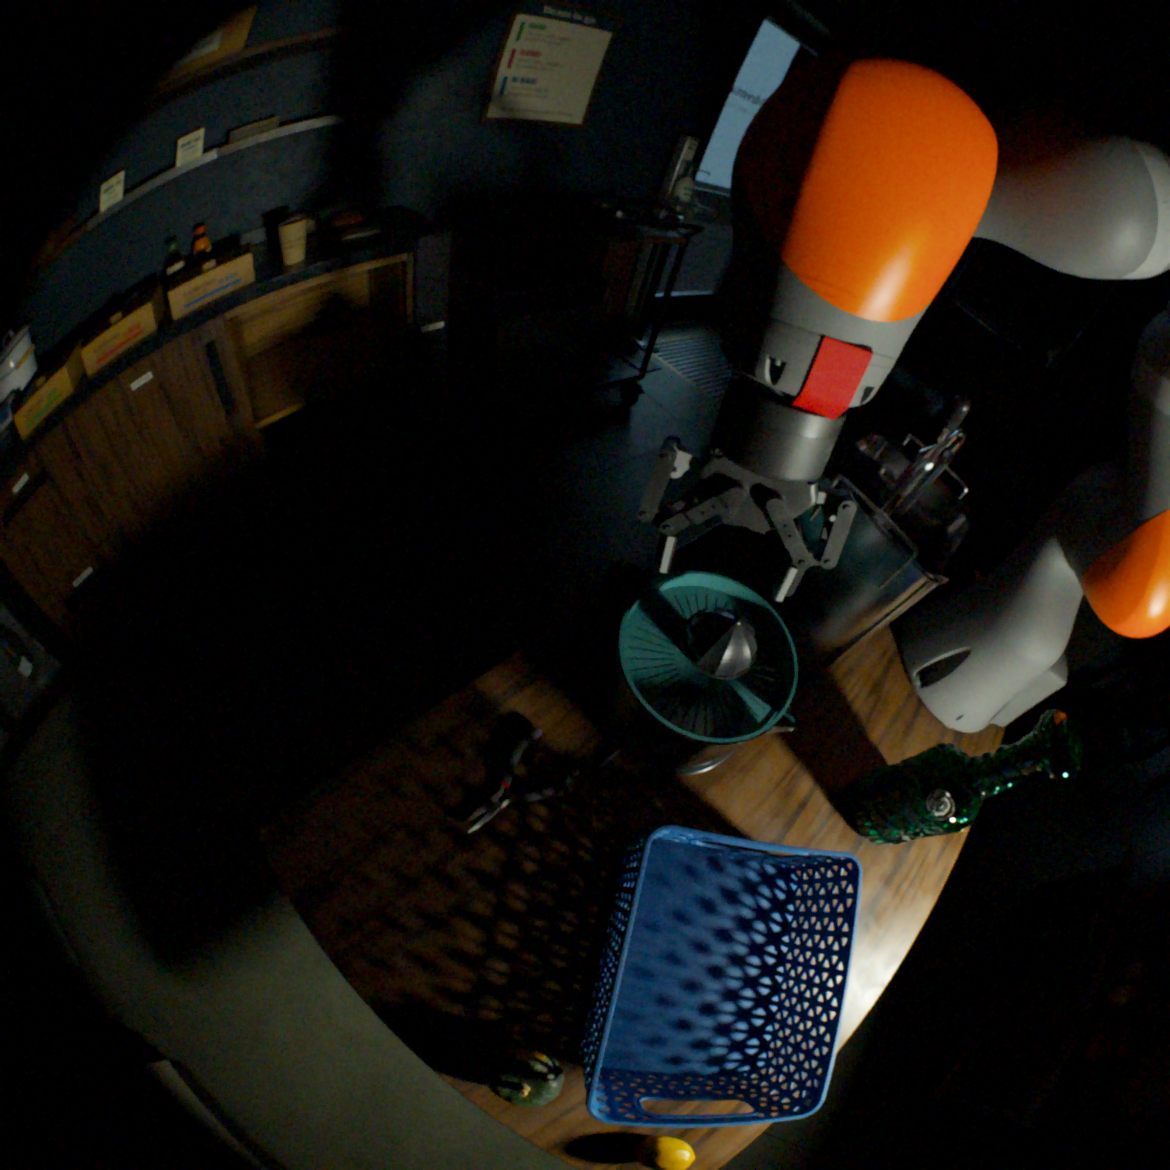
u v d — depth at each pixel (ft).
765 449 0.802
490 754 1.313
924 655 2.009
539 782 1.318
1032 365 6.658
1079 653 3.478
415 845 1.059
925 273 0.517
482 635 3.988
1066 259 0.539
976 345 12.421
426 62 1.649
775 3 2.708
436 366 3.521
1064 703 6.281
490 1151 1.155
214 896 1.569
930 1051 2.517
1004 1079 1.908
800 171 0.434
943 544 1.456
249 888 1.832
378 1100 1.127
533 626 4.221
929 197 0.408
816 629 1.647
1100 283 8.169
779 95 0.387
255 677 2.846
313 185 2.039
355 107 1.463
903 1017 2.794
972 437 8.293
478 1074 0.660
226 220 1.516
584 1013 0.912
